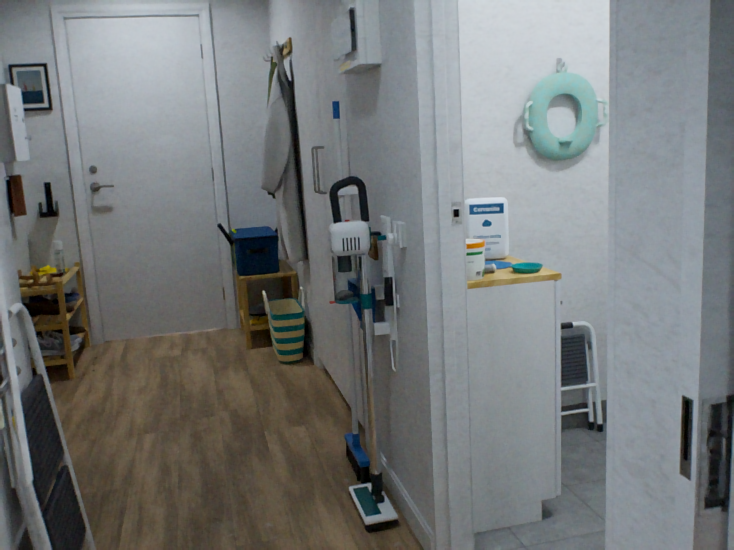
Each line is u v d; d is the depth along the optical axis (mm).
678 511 869
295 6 3590
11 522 1653
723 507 847
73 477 2012
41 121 4481
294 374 3926
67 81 4467
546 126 2745
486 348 2175
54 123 4501
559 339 2231
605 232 2927
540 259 2877
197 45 4625
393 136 2128
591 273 2942
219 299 4928
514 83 2730
